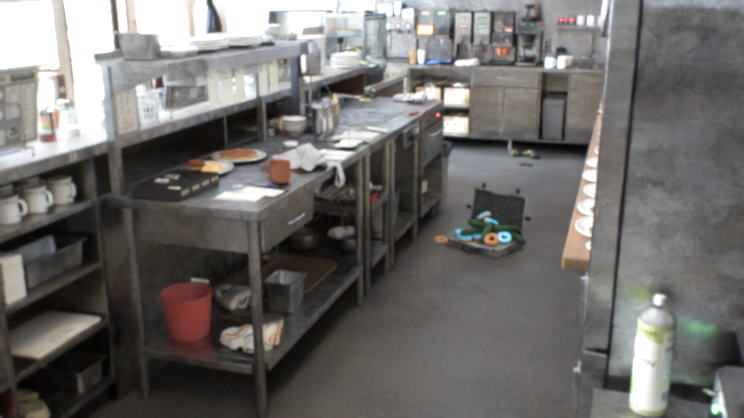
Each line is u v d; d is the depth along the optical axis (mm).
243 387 3241
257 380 2940
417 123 4661
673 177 1375
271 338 3075
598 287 1478
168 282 3410
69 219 2939
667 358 1353
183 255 3512
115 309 3053
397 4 8425
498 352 3549
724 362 1436
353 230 4456
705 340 1436
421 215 5139
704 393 1464
